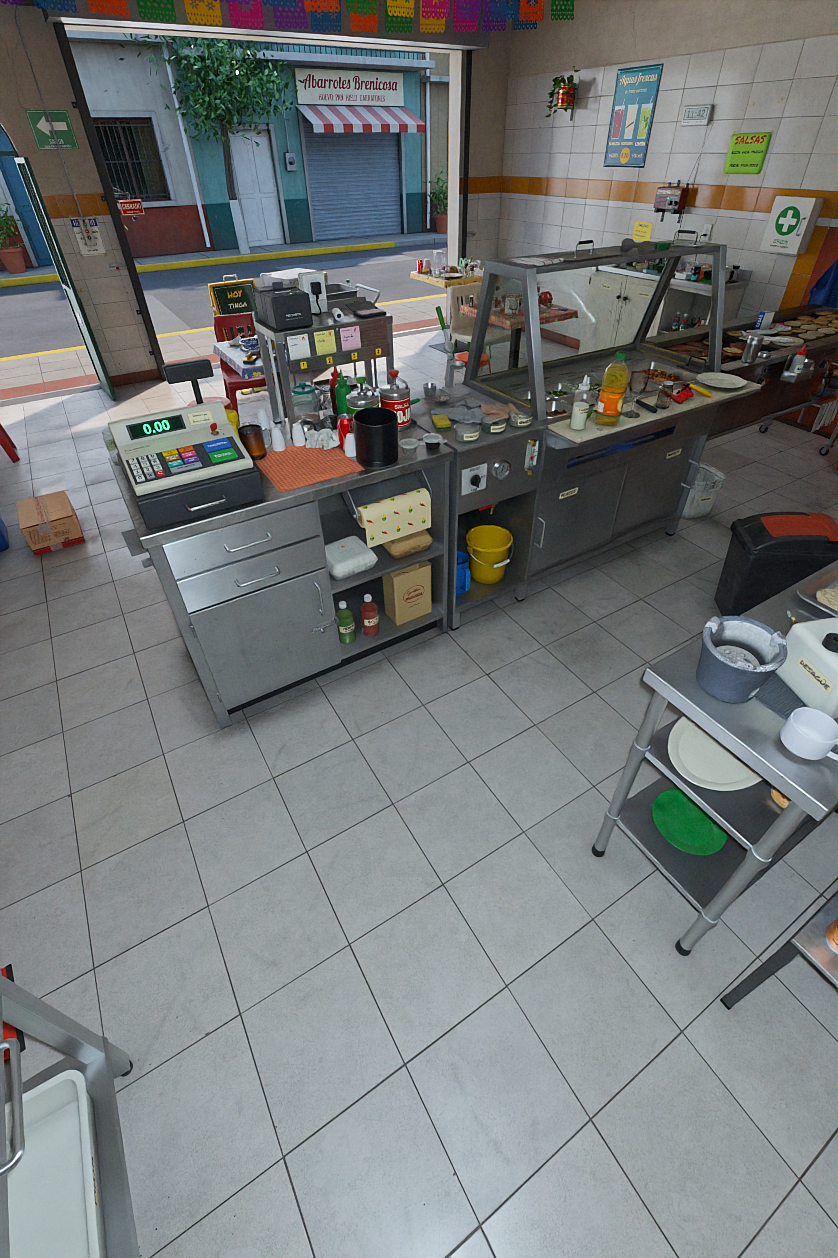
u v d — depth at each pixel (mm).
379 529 1919
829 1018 1435
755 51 3882
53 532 3124
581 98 5128
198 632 1859
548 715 2223
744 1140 1259
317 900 1684
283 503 1756
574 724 2186
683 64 4302
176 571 1694
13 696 2332
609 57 4779
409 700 2291
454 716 2224
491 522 2768
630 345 2963
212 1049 1402
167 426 1689
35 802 1946
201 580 1756
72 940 1601
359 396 2002
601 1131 1275
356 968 1541
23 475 3940
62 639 2601
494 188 6309
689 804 1649
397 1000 1482
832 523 2383
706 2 4029
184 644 2565
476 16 4379
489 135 5967
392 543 2210
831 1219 1161
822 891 1683
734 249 4470
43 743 2142
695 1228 1154
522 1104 1315
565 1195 1196
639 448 2592
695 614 2689
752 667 1062
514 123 5873
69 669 2449
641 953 1561
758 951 1560
